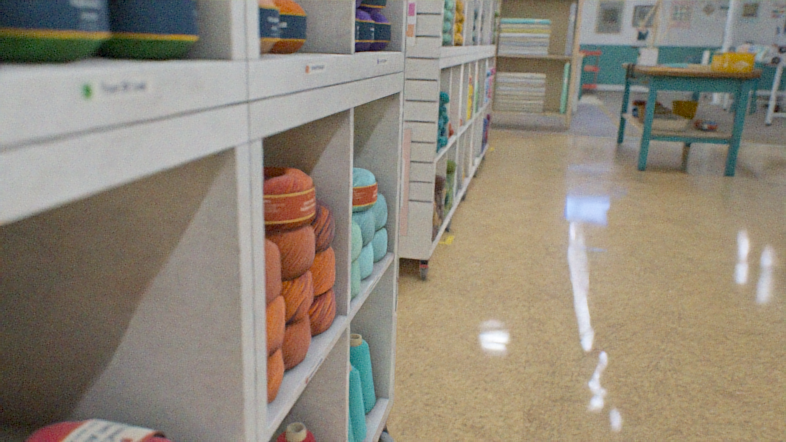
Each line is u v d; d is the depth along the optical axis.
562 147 5.971
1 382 0.726
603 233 3.279
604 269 2.753
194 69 0.505
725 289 2.574
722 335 2.163
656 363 1.954
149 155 0.456
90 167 0.397
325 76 0.814
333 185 0.986
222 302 0.634
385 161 1.313
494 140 6.274
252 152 0.622
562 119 8.189
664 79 4.778
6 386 0.725
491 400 1.719
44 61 0.407
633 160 5.399
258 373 0.687
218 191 0.603
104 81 0.402
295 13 0.821
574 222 3.465
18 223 0.665
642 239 3.199
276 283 0.747
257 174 0.638
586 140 6.451
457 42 2.843
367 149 1.315
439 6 2.246
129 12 0.482
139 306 0.657
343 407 1.085
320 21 0.926
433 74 2.311
